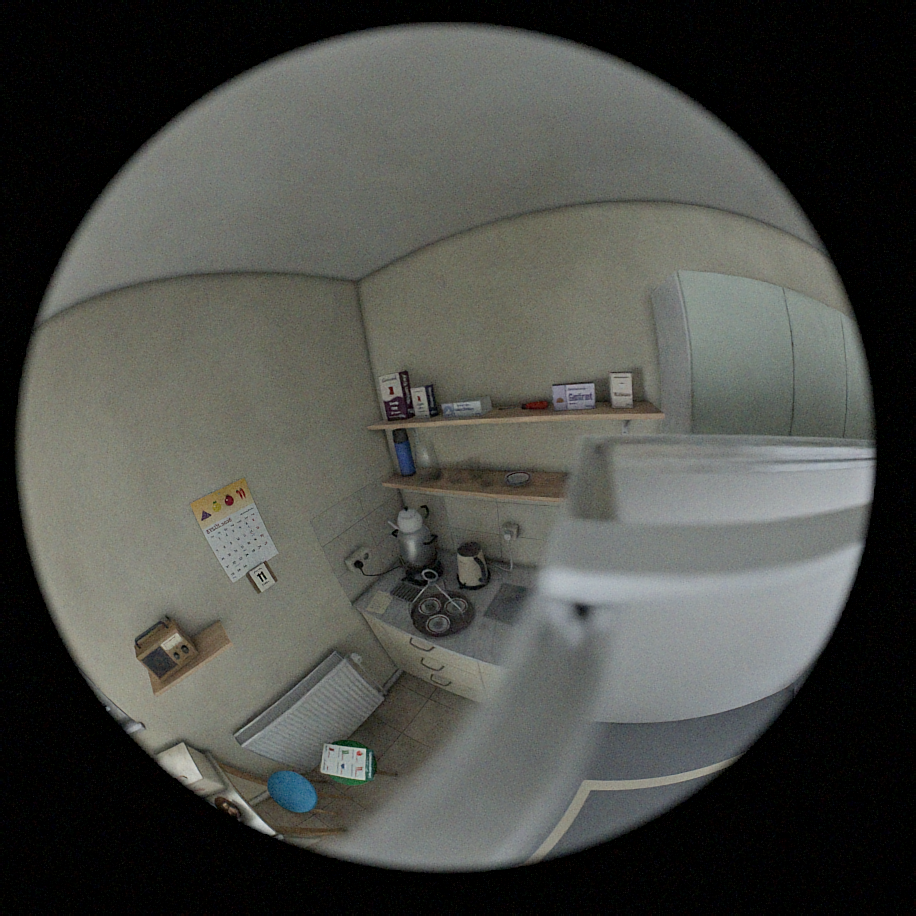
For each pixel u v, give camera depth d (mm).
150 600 362
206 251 426
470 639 902
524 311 884
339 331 1138
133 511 386
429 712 1100
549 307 833
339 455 1171
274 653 742
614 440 234
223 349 675
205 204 241
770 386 291
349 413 1221
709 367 399
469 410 970
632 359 747
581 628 73
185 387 566
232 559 693
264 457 851
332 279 1059
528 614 81
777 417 293
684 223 414
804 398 205
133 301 309
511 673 59
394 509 1497
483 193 579
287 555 905
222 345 669
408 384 1164
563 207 636
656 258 553
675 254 502
